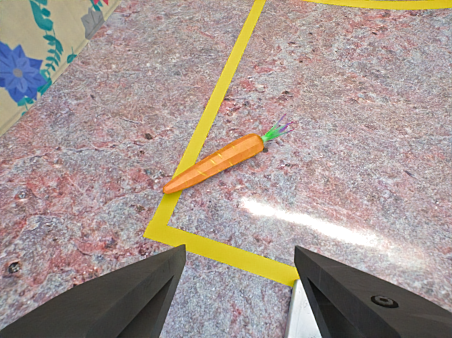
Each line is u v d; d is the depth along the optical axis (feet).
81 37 1.493
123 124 1.269
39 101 1.341
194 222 1.037
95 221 1.049
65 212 1.070
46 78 1.360
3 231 1.044
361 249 0.979
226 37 1.546
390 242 0.990
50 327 0.219
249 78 1.394
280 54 1.471
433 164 1.135
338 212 1.045
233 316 0.888
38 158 1.189
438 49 1.437
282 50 1.485
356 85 1.351
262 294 0.916
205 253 0.981
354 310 0.266
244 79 1.391
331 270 0.329
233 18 1.624
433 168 1.126
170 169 1.150
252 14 1.635
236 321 0.881
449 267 0.955
